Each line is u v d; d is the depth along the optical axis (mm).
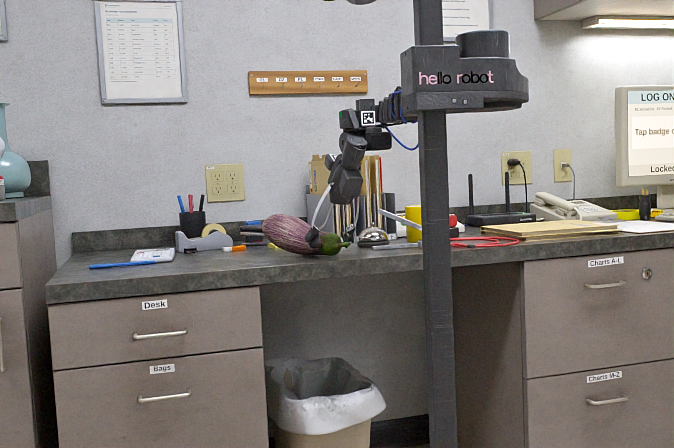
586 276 1767
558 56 2428
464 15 2319
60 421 1449
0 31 1949
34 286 1612
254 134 2163
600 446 1813
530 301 1728
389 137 1500
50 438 1689
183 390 1513
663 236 1816
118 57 2037
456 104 1067
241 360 1543
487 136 2376
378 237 1810
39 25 1979
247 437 1559
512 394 1814
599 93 2482
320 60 2203
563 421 1777
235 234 2148
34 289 1609
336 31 2211
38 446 1515
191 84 2102
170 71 2079
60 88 2005
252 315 1543
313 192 2144
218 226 1948
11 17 1958
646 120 2293
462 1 2313
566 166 2433
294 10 2171
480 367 1981
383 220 1957
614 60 2490
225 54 2123
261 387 1559
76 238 2025
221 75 2124
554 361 1758
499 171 2397
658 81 2545
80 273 1577
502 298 1830
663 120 2310
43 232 1815
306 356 2257
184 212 2028
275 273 1546
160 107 2083
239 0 2124
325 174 1988
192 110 2108
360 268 1599
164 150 2094
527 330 1731
